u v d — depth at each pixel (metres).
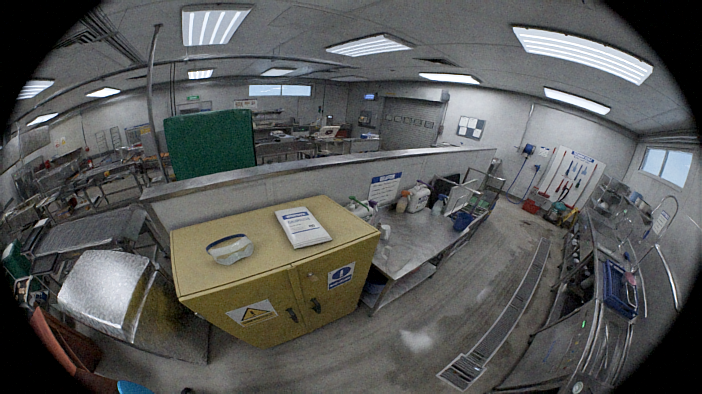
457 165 2.096
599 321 0.460
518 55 1.259
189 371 0.700
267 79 5.109
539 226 3.067
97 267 0.581
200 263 0.589
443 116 4.825
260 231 0.801
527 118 3.225
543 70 1.367
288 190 1.037
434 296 1.742
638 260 0.721
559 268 1.987
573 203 2.968
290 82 5.673
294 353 1.116
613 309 0.493
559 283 1.542
